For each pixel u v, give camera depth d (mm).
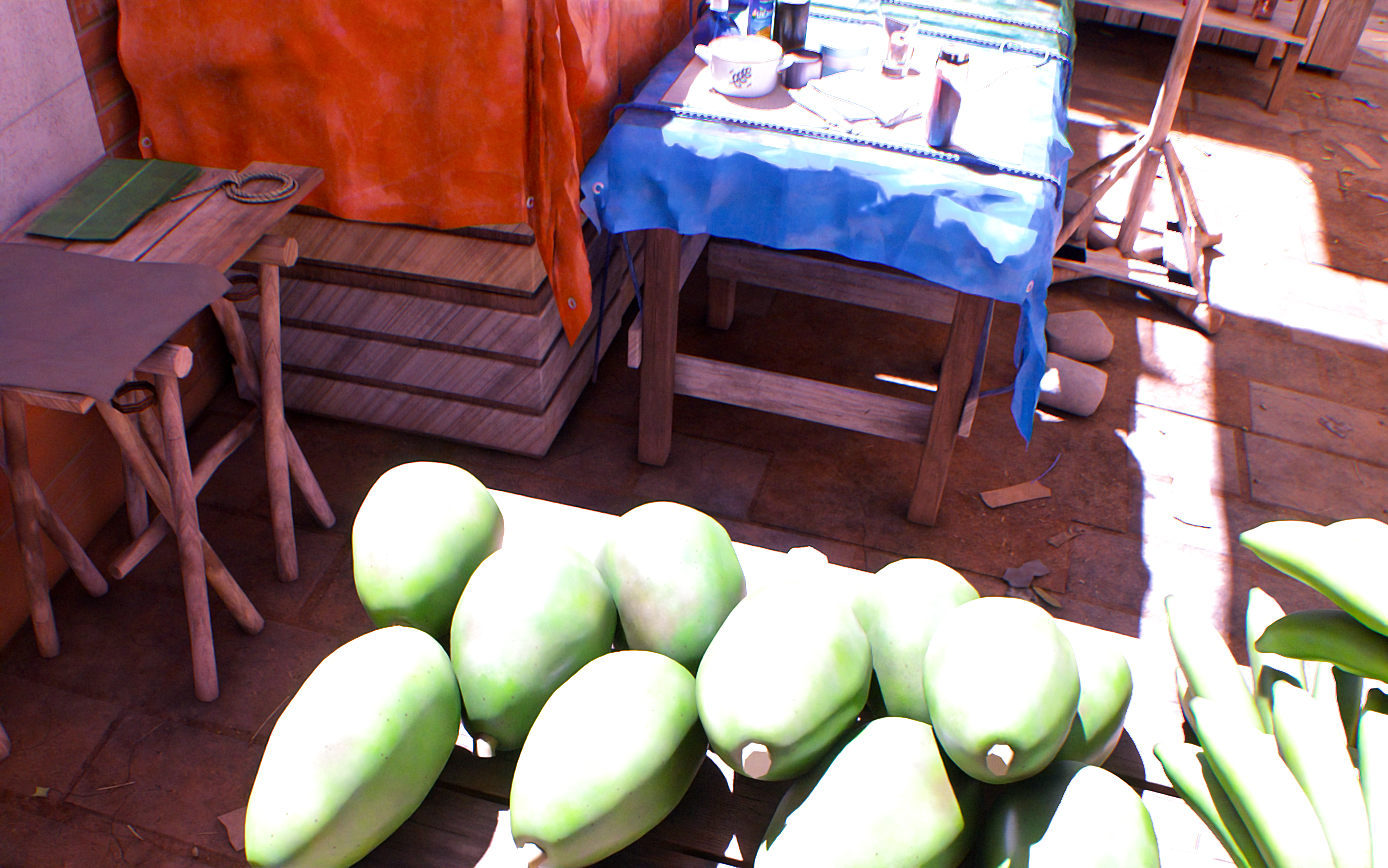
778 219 2070
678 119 2066
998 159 2001
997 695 805
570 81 1985
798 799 860
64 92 2061
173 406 1859
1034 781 853
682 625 986
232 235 1917
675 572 992
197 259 1869
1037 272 1982
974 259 1992
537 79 1945
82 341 1721
